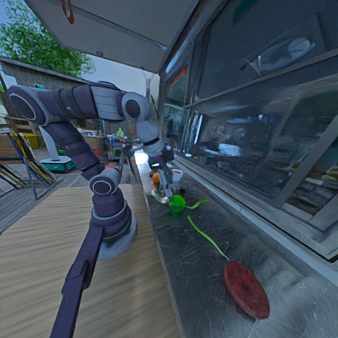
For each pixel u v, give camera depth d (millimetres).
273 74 275
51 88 3175
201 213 310
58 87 3223
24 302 197
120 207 287
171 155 182
